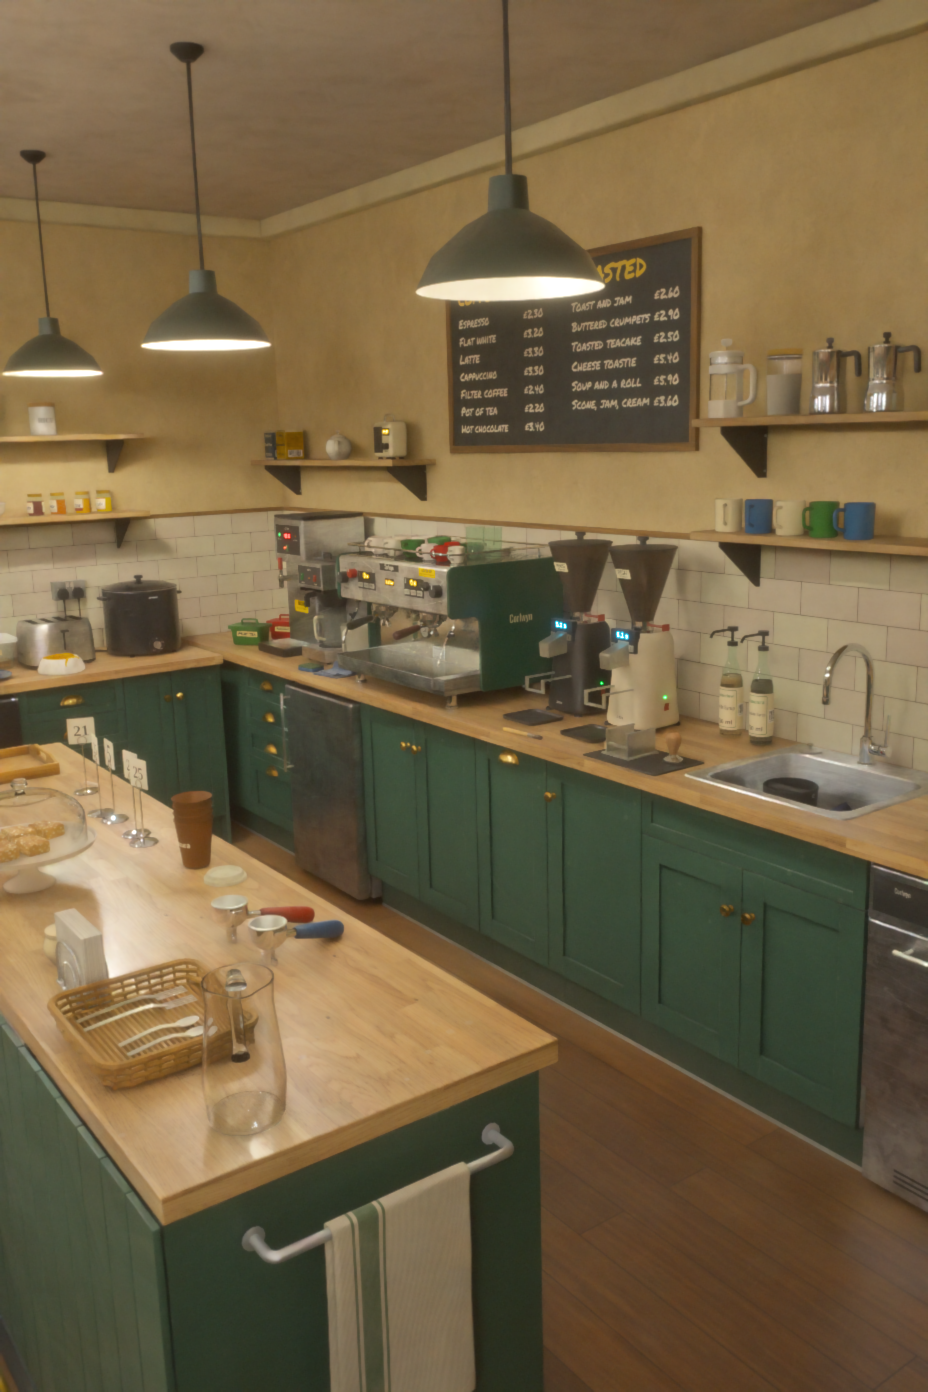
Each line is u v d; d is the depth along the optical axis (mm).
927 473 3174
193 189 5066
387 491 5335
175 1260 1546
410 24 3114
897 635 3309
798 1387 2354
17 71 3415
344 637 4655
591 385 4153
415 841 4441
